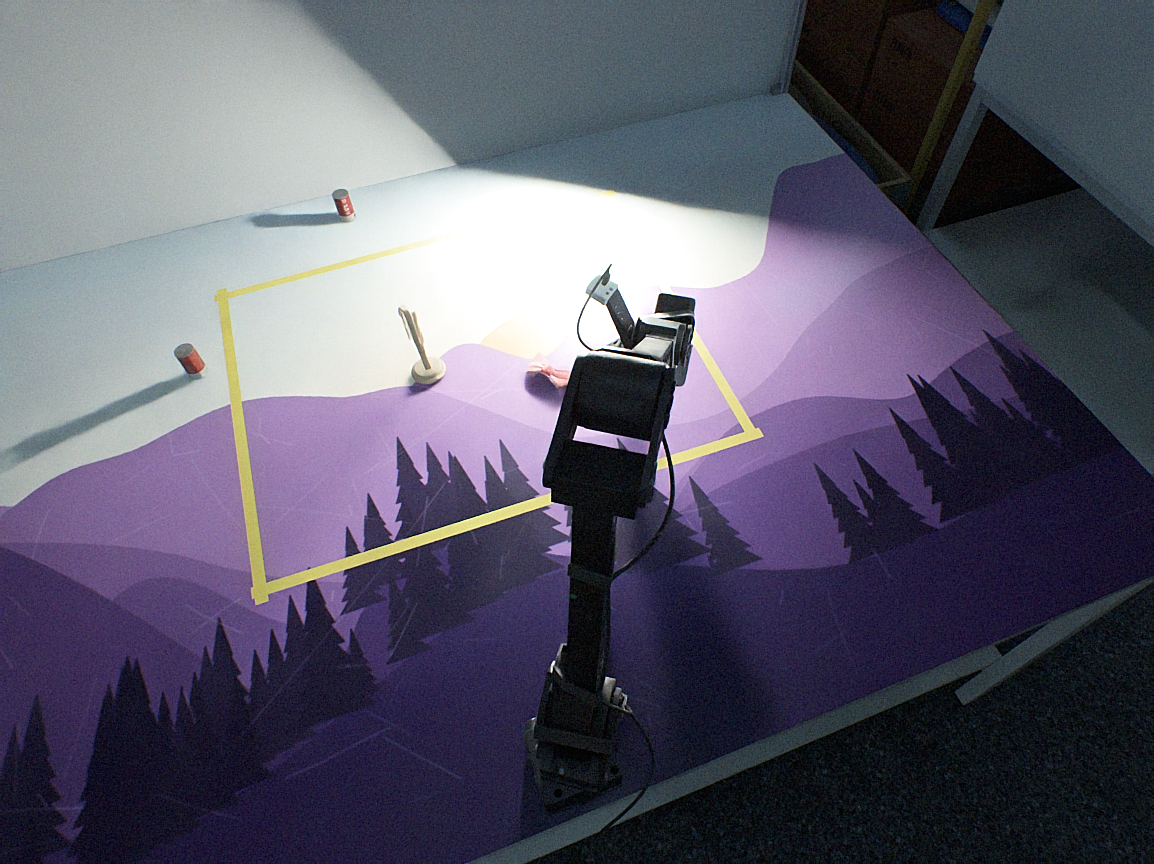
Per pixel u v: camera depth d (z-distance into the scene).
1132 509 1.137
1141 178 1.681
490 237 1.513
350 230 1.531
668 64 1.644
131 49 1.260
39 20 1.184
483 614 1.056
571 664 0.755
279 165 1.508
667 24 1.570
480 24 1.433
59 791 0.932
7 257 1.457
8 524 1.150
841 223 1.522
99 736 0.969
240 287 1.441
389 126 1.527
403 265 1.469
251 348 1.350
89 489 1.184
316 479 1.189
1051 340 2.159
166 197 1.477
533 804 0.916
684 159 1.651
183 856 0.889
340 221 1.548
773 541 1.115
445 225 1.536
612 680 0.833
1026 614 1.045
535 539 1.122
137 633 1.048
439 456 1.210
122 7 1.210
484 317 1.386
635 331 1.006
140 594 1.081
